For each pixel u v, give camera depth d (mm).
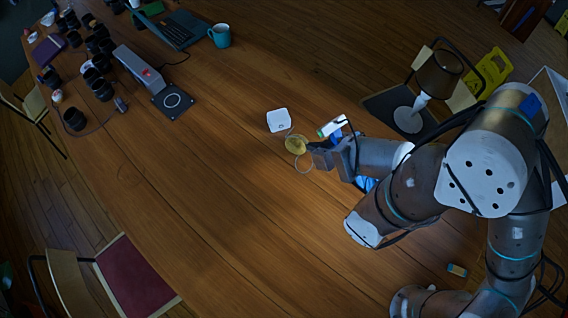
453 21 2618
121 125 972
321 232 821
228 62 1123
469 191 243
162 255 768
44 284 1266
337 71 2105
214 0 2550
